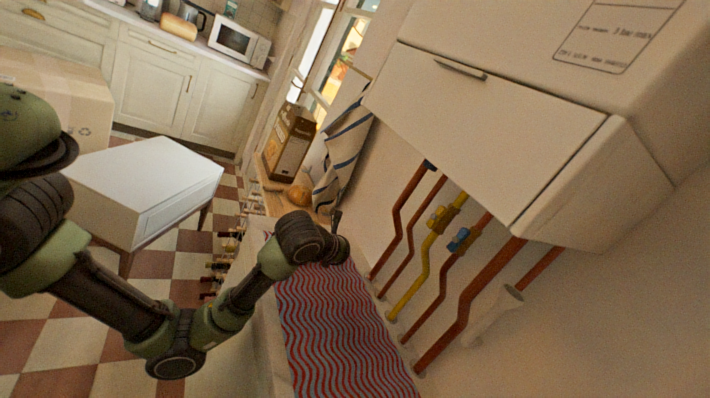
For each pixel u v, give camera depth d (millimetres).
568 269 478
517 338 518
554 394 458
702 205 376
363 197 994
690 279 371
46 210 353
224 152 2694
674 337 372
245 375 593
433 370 638
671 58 215
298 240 457
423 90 430
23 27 1717
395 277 746
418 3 487
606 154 250
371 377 565
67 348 1046
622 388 399
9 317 1040
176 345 510
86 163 1177
